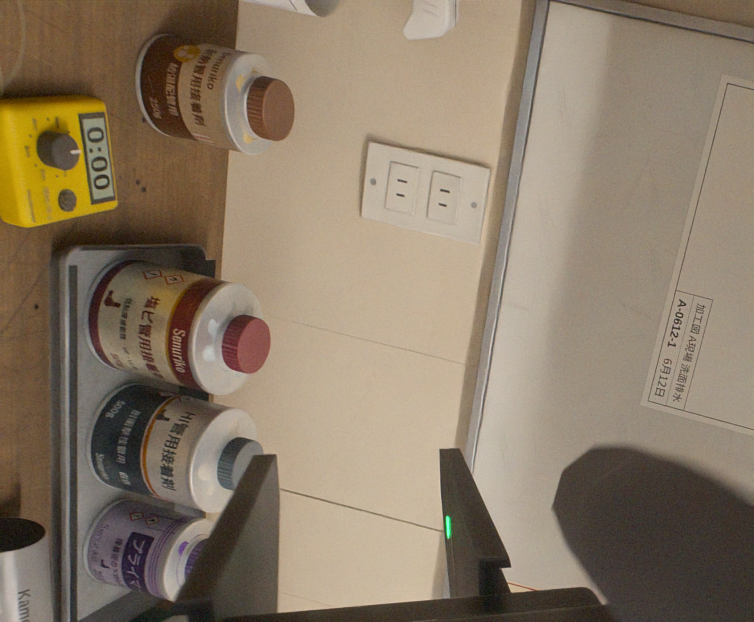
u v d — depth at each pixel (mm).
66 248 640
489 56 743
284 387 856
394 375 835
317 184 795
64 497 675
